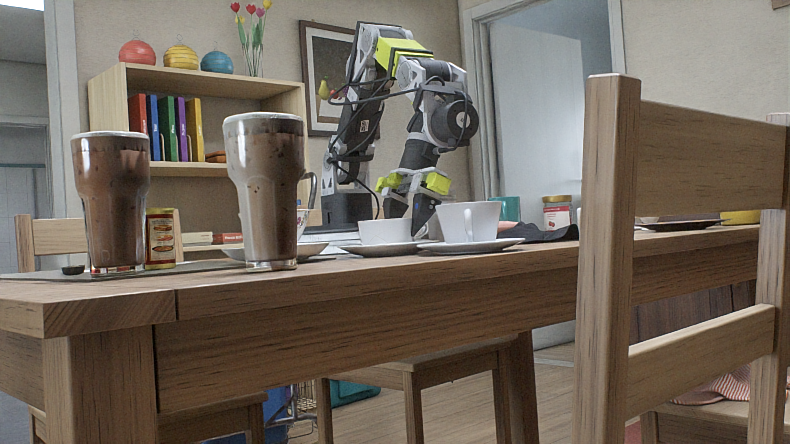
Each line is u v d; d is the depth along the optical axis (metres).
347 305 0.749
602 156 0.471
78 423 0.550
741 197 0.636
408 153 1.060
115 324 0.524
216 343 0.645
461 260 0.781
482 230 0.893
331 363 0.731
